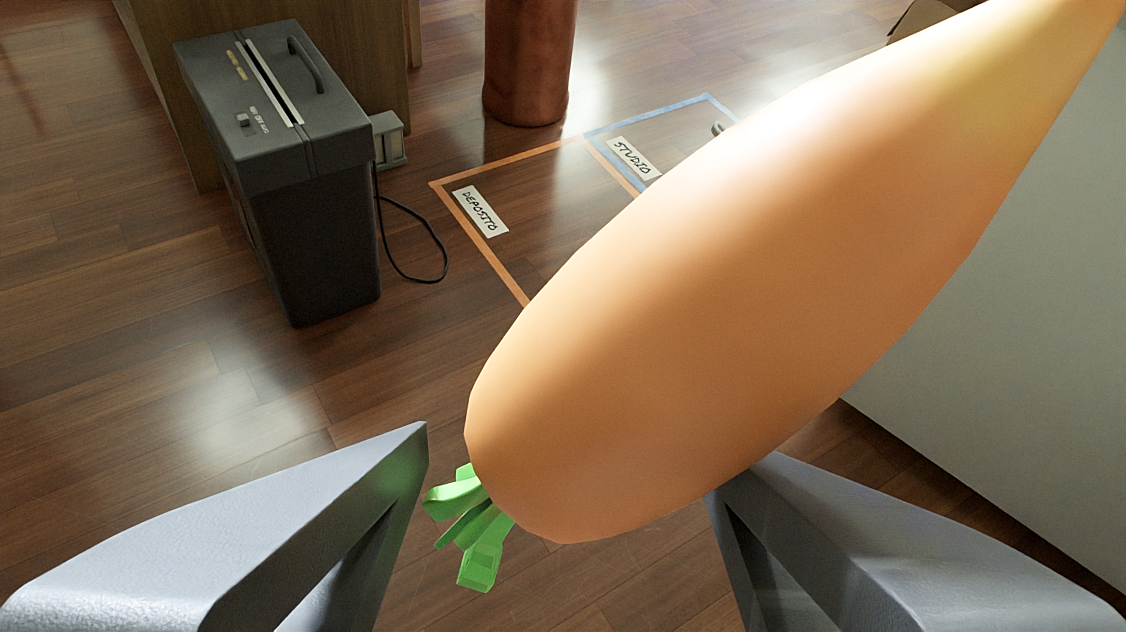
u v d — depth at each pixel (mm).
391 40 1517
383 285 1398
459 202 1569
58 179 1509
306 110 1081
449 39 1995
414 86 1836
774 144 89
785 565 100
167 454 1135
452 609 1020
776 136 89
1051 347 934
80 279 1344
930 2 1859
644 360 94
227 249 1423
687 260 90
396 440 128
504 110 1741
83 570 75
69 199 1475
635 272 95
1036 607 70
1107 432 941
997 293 947
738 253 88
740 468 105
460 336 1334
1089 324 887
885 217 83
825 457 1233
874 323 88
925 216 83
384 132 1545
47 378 1204
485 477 115
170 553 80
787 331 88
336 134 1056
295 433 1177
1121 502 979
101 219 1447
